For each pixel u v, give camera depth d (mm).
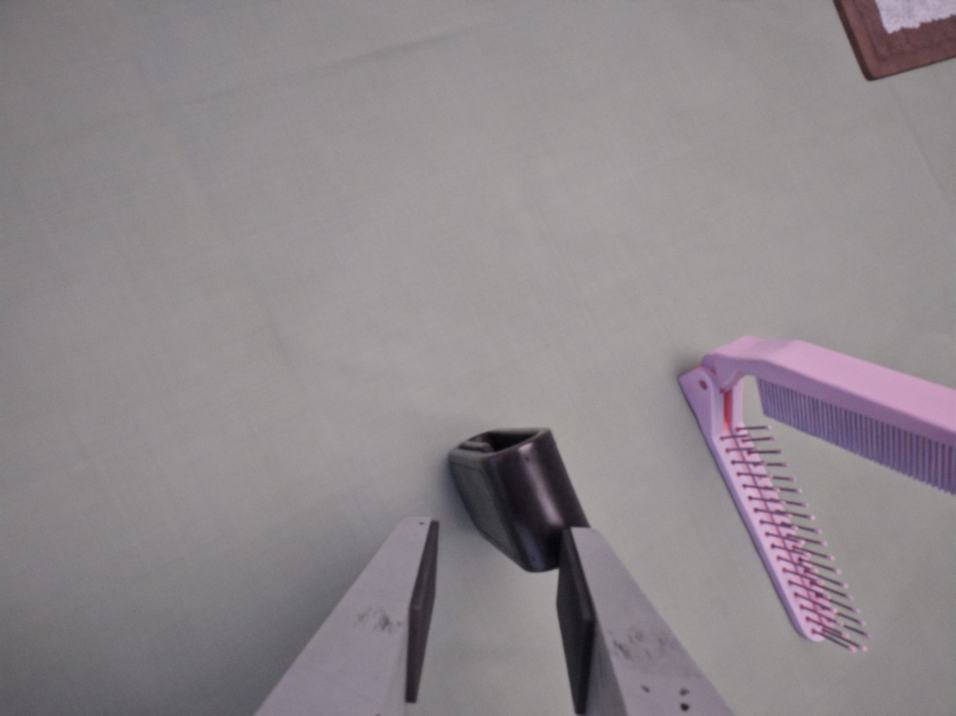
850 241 258
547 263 217
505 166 218
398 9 215
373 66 209
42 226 174
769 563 219
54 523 164
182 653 168
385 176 205
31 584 161
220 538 175
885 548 239
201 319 182
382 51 211
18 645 158
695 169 241
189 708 167
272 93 198
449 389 200
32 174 175
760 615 219
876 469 243
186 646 168
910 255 266
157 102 188
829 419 172
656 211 233
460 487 186
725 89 251
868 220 262
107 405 172
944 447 144
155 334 178
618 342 220
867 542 237
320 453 186
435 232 207
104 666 163
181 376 178
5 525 161
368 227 200
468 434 199
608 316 220
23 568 161
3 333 168
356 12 211
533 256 216
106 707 162
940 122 283
